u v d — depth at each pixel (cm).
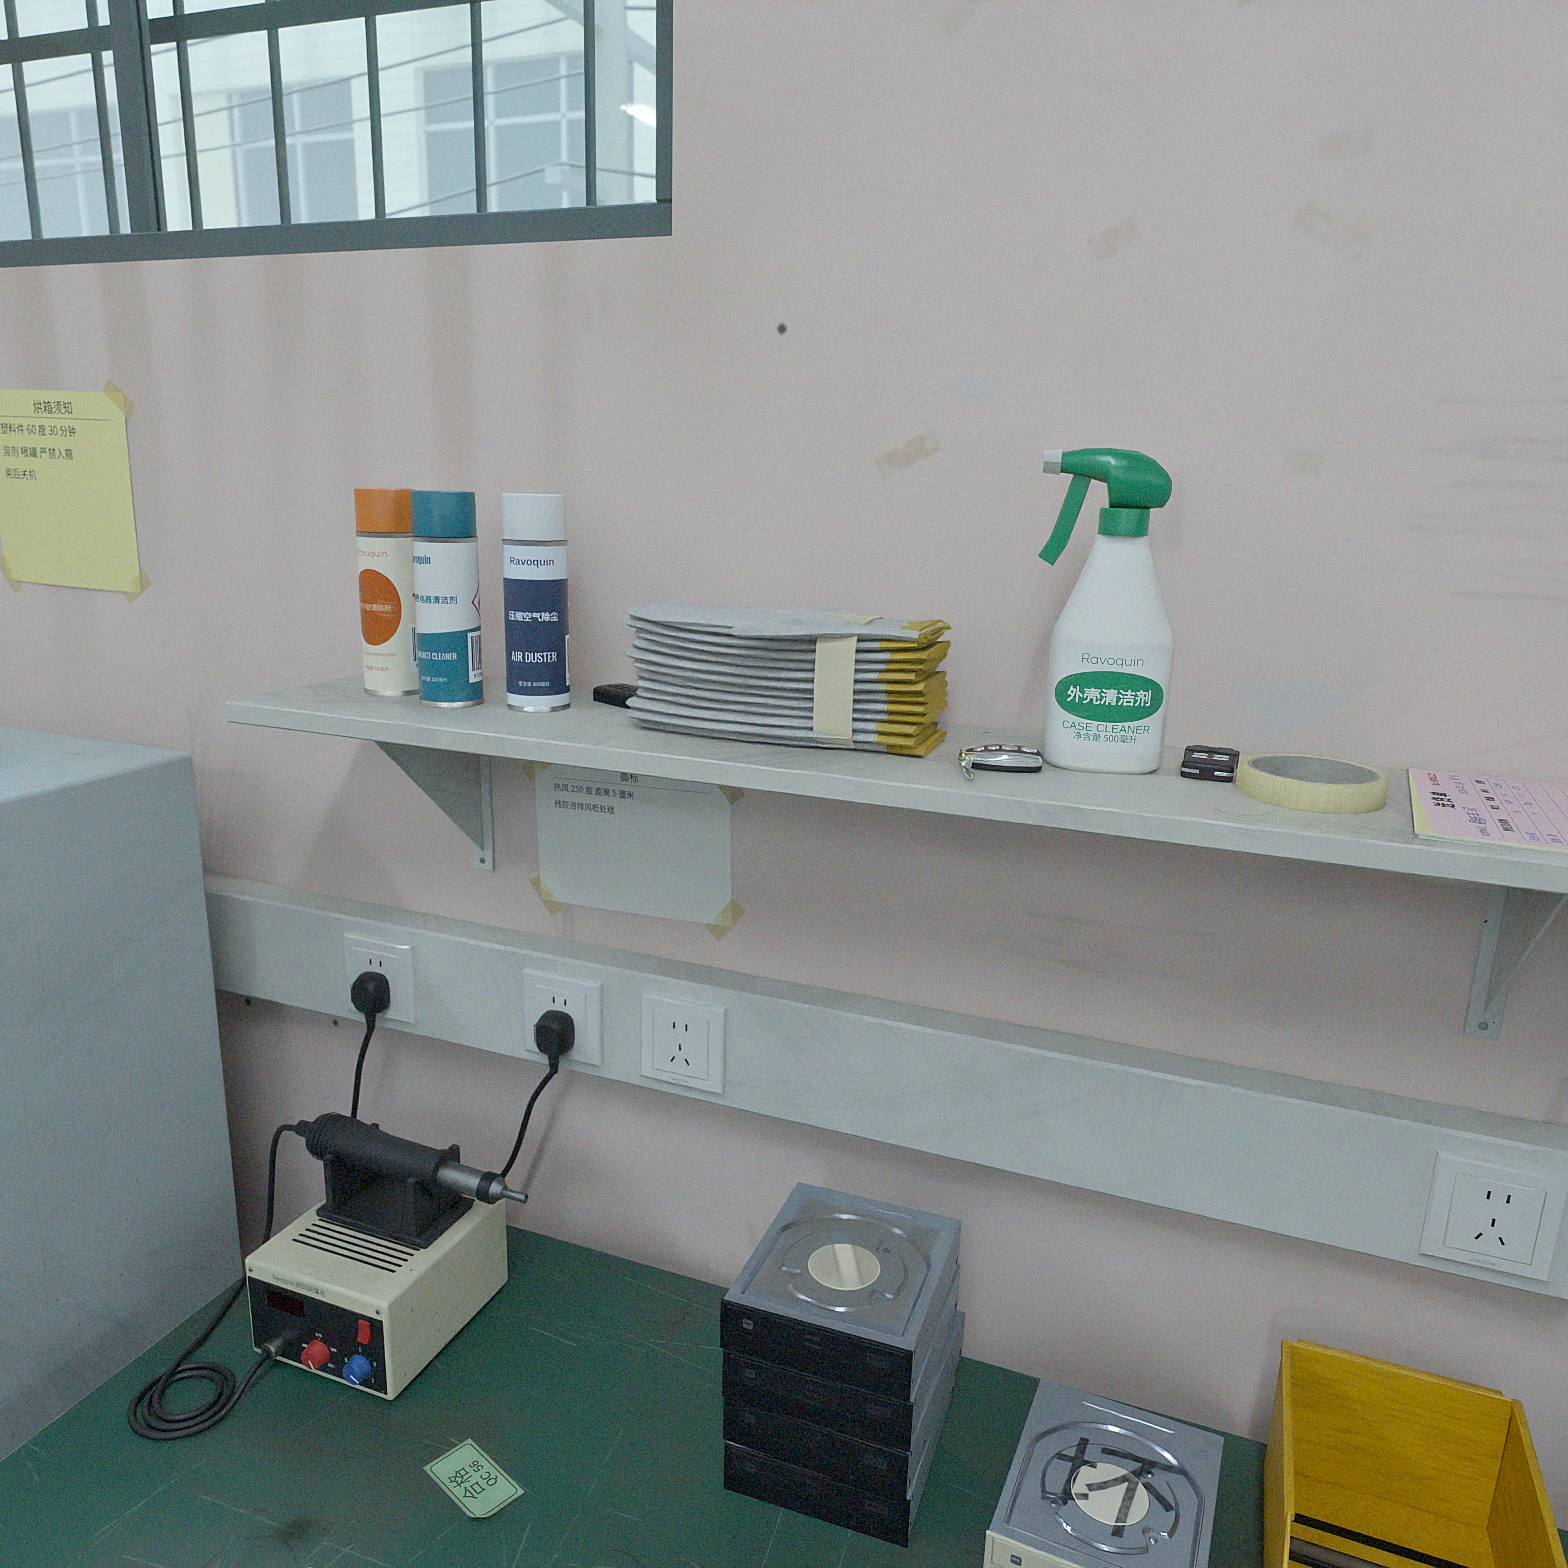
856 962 109.3
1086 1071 98.6
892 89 91.3
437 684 100.4
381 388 114.1
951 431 95.5
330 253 112.8
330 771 127.2
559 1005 116.1
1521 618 84.0
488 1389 101.6
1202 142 84.6
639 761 87.5
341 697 104.3
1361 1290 99.0
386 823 126.0
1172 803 77.3
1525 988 89.3
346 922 125.0
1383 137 80.6
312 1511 89.3
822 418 99.1
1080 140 87.4
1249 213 84.5
